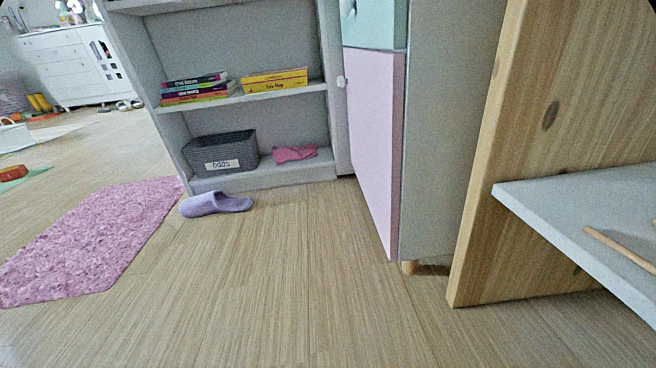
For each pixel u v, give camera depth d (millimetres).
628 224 225
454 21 266
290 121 906
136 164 1280
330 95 729
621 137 285
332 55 675
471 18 266
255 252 622
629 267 189
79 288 586
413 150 341
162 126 745
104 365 430
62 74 3129
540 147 284
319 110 893
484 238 354
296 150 868
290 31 764
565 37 227
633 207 242
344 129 784
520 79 244
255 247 637
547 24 221
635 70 247
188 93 703
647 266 181
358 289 496
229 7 723
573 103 260
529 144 281
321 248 606
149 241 712
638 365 338
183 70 797
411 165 352
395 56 282
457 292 414
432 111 314
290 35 769
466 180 372
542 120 267
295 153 875
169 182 1025
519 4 217
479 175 306
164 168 1184
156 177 1103
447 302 450
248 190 886
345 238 626
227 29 749
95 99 3318
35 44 2949
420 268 521
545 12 216
